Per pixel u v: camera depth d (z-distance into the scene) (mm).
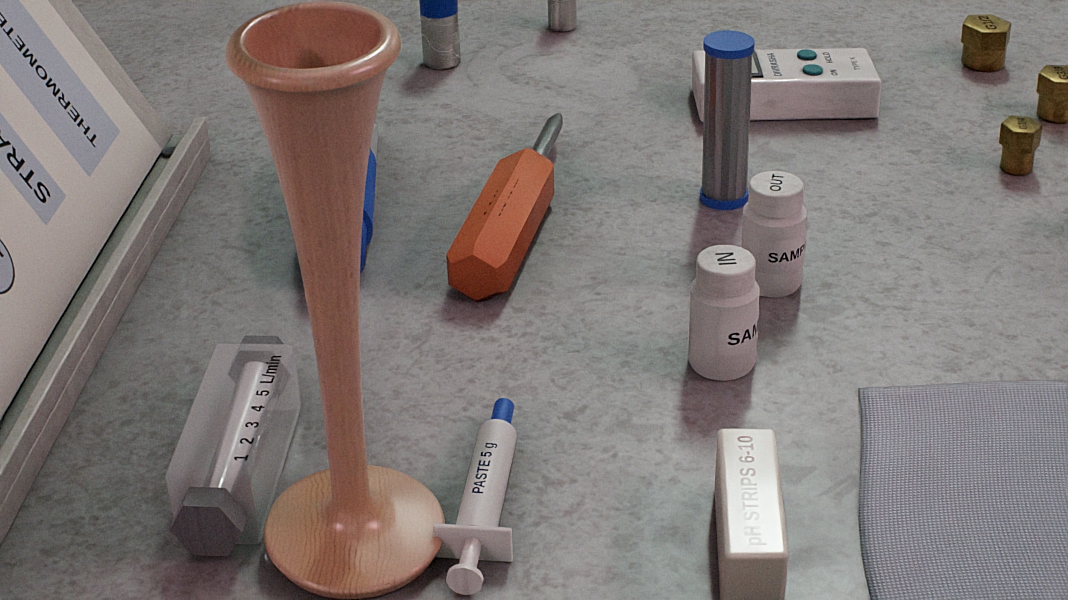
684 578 535
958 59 861
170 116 831
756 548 504
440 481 581
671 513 563
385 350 649
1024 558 535
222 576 543
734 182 726
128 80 769
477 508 547
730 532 511
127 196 728
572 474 582
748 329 614
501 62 869
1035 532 545
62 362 611
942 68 851
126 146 743
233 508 540
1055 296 667
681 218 727
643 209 735
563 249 708
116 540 559
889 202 734
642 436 599
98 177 713
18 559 551
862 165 764
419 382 631
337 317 484
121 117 748
